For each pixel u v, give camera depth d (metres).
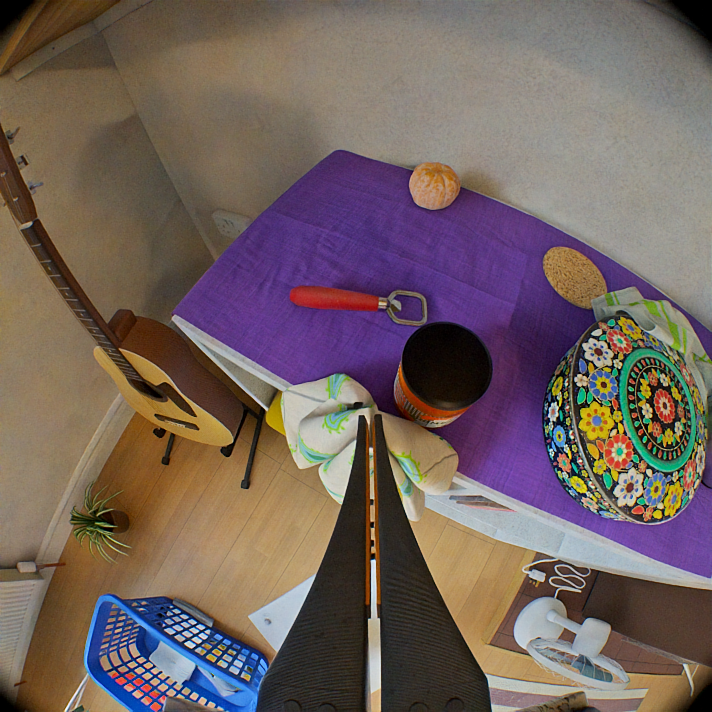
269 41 0.318
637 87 0.161
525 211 0.405
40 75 0.265
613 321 0.227
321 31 0.284
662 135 0.183
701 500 0.200
